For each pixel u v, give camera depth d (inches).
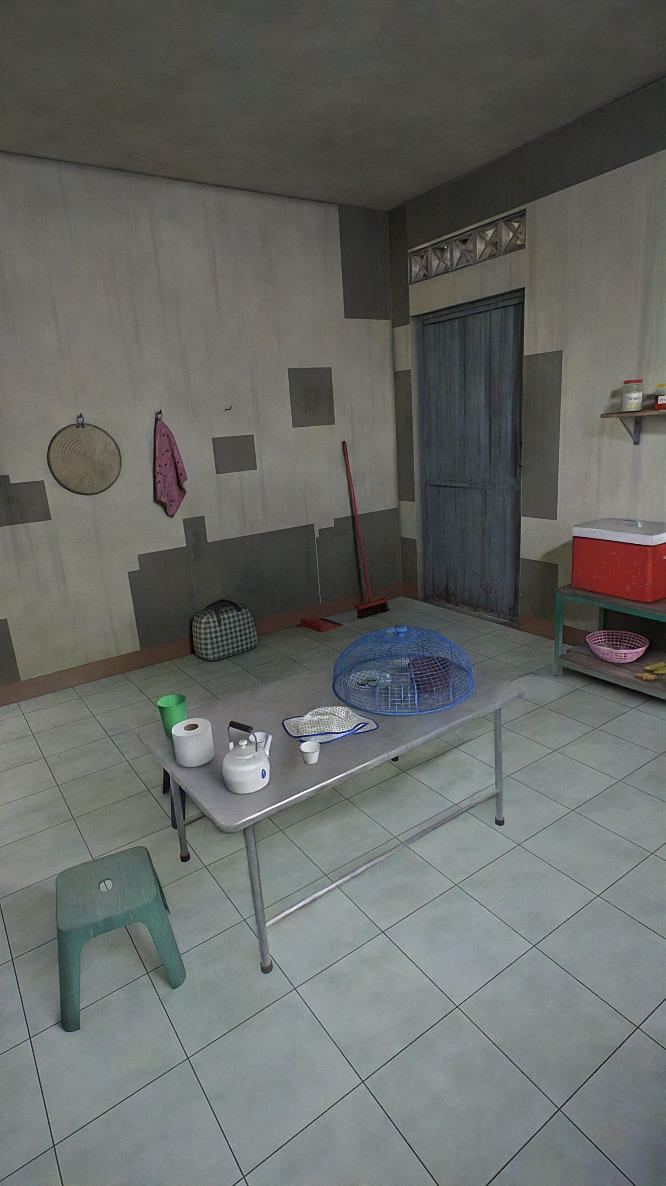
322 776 66.57
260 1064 58.13
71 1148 52.58
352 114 115.00
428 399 179.15
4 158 121.24
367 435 182.19
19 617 137.94
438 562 190.67
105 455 137.90
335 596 186.62
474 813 91.50
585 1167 48.88
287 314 160.69
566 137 126.91
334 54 95.82
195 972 68.26
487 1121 52.34
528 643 154.79
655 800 91.77
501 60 100.83
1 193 121.97
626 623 138.26
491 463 165.01
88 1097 56.41
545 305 138.36
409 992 64.18
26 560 136.57
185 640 161.56
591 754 104.65
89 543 143.41
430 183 152.40
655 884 76.13
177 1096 55.92
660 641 132.63
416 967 66.97
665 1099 53.15
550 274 135.86
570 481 142.33
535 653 148.32
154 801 99.89
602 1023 59.79
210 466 156.52
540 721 116.56
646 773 98.43
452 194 152.83
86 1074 58.41
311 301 163.87
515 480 159.75
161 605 156.06
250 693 88.17
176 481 151.47
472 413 166.80
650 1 88.94
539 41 96.42
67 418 135.90
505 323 152.38
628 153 117.90
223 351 152.89
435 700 78.89
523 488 153.52
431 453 182.72
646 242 118.44
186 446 152.06
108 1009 64.70
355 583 190.05
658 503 126.78
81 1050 60.68
